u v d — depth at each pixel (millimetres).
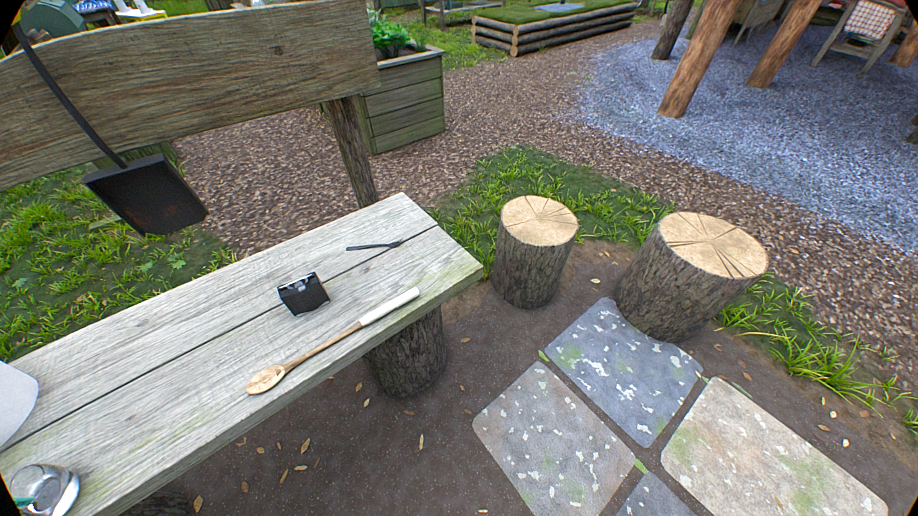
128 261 1628
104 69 456
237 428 524
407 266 754
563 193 2040
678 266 1055
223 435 512
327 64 638
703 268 1009
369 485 966
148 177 558
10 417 490
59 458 476
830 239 1726
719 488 958
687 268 1032
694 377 1195
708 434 1060
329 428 1076
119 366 583
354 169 840
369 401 1136
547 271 1217
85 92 457
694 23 4708
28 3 1081
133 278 1528
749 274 991
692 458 1012
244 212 1907
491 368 1219
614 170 2231
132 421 517
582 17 4591
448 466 999
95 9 3015
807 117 2850
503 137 2597
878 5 3171
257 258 774
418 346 914
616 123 2769
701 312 1119
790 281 1520
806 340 1302
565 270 1573
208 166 2281
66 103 429
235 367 581
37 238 1706
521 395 1148
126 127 508
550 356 1252
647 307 1242
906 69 4128
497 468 995
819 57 3833
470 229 1796
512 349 1274
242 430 535
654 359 1244
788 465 996
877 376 1191
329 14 592
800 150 2441
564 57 4204
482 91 3342
